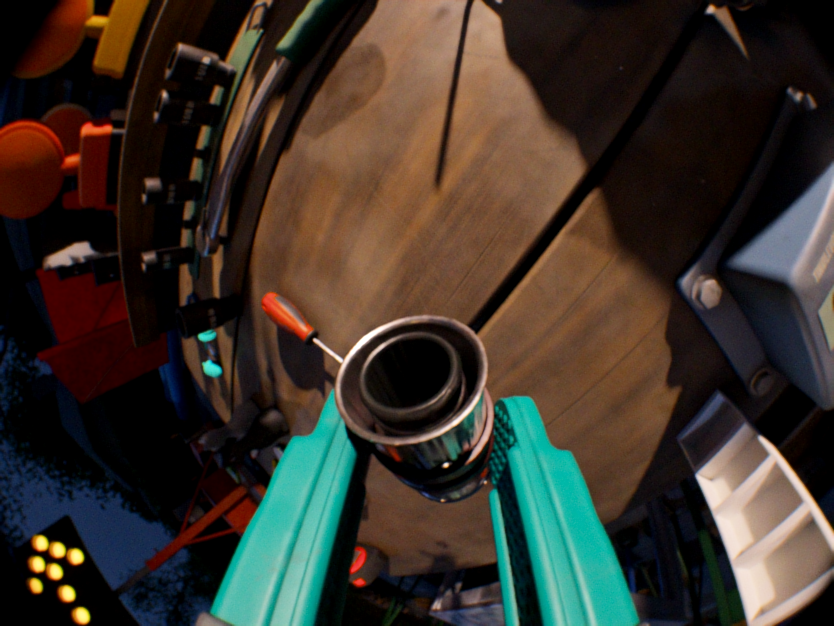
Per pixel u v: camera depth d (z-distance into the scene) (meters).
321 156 0.187
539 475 0.051
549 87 0.114
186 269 0.357
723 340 0.101
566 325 0.154
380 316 0.207
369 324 0.213
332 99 0.168
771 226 0.055
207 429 1.830
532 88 0.118
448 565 0.299
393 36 0.133
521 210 0.145
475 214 0.157
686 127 0.086
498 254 0.159
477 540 0.251
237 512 1.825
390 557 0.362
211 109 0.202
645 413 0.143
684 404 0.129
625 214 0.121
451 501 0.084
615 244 0.128
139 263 0.346
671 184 0.102
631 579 0.667
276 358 0.288
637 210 0.117
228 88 0.203
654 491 0.151
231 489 1.963
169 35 0.135
